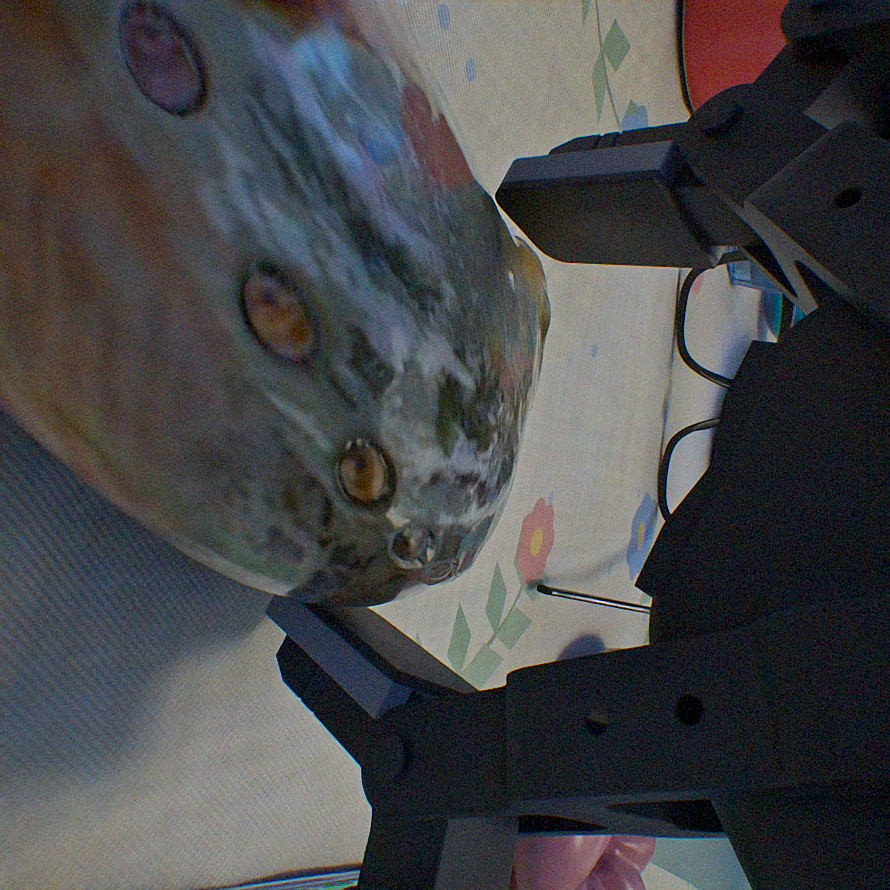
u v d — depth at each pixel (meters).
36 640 0.100
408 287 0.084
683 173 0.107
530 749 0.070
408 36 0.103
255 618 0.134
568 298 0.230
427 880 0.083
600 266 0.250
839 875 0.057
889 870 0.055
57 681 0.103
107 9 0.059
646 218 0.115
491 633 0.219
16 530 0.094
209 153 0.063
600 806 0.070
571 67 0.212
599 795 0.064
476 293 0.101
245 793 0.137
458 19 0.162
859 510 0.067
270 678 0.139
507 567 0.222
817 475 0.070
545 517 0.242
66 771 0.107
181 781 0.125
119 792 0.115
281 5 0.071
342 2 0.081
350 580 0.096
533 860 0.221
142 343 0.066
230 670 0.130
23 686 0.099
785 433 0.074
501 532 0.215
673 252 0.120
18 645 0.098
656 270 0.304
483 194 0.114
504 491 0.120
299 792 0.150
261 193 0.067
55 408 0.069
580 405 0.254
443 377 0.090
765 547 0.071
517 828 0.094
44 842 0.106
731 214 0.106
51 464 0.097
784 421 0.075
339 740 0.101
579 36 0.215
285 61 0.069
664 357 0.333
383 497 0.086
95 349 0.066
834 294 0.091
